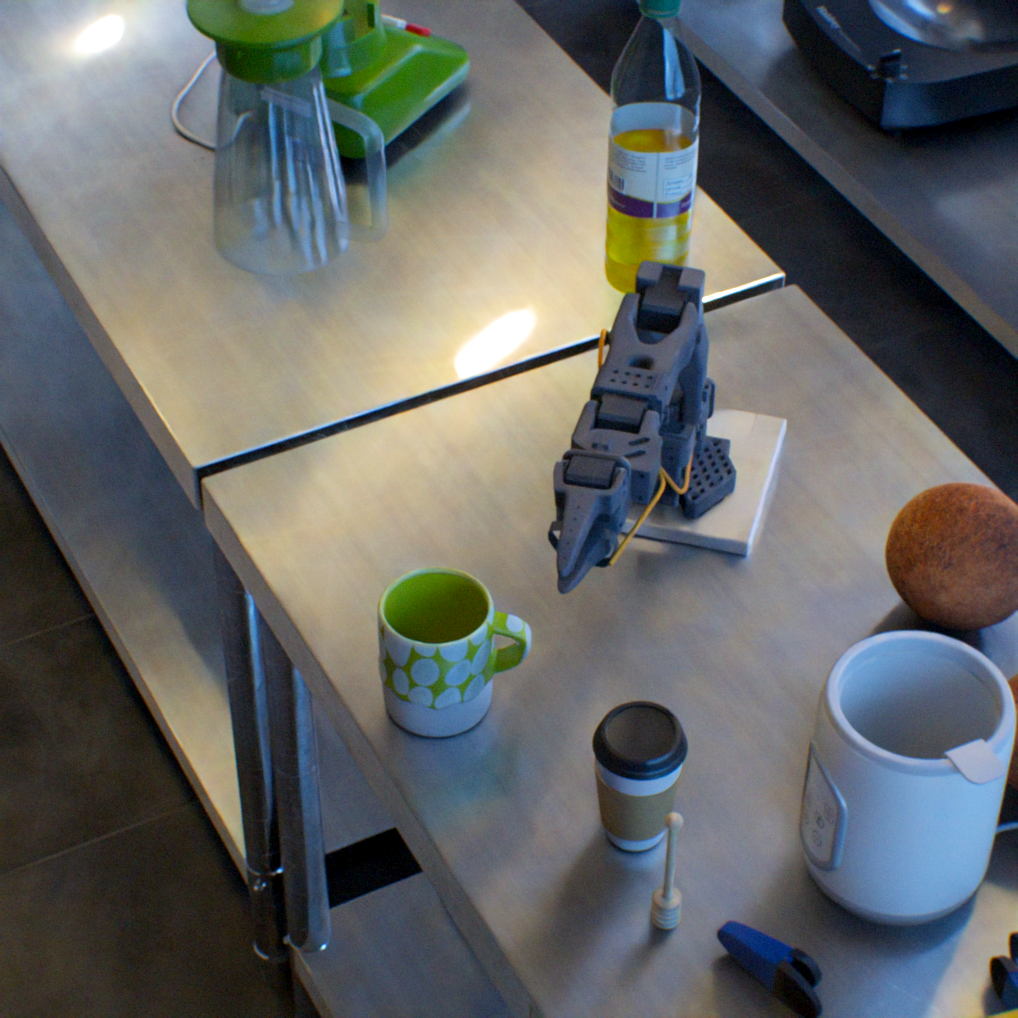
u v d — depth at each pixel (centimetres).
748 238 229.4
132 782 284.5
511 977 168.6
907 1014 165.0
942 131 348.8
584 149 240.1
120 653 276.4
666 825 163.5
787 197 370.9
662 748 168.4
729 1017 164.7
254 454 207.7
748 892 172.5
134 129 242.3
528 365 216.8
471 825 176.9
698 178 374.4
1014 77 344.8
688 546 198.5
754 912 171.3
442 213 232.1
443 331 218.9
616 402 170.9
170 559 283.3
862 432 209.0
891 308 350.9
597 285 224.0
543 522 200.5
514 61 251.7
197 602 278.1
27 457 296.3
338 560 197.1
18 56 252.1
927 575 184.9
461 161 238.5
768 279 224.9
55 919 269.9
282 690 216.3
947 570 184.0
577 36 404.2
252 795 240.9
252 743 235.5
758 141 381.9
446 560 197.2
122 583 280.3
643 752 168.2
